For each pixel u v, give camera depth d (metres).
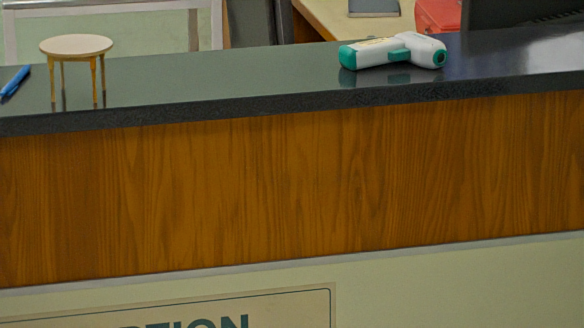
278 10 3.883
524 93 2.443
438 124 2.483
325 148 2.455
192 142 2.405
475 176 2.524
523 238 2.571
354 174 2.479
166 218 2.435
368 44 2.469
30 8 4.161
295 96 2.364
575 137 2.541
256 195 2.454
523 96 2.499
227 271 2.477
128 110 2.316
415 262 2.545
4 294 2.410
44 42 2.348
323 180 2.471
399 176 2.496
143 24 5.342
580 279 2.620
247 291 2.497
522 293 2.605
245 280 2.491
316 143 2.449
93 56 2.309
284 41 3.898
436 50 2.445
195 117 2.340
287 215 2.476
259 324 2.520
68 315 2.445
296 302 2.521
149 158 2.398
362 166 2.477
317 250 2.506
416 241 2.538
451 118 2.484
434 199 2.522
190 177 2.422
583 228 2.596
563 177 2.559
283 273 2.501
